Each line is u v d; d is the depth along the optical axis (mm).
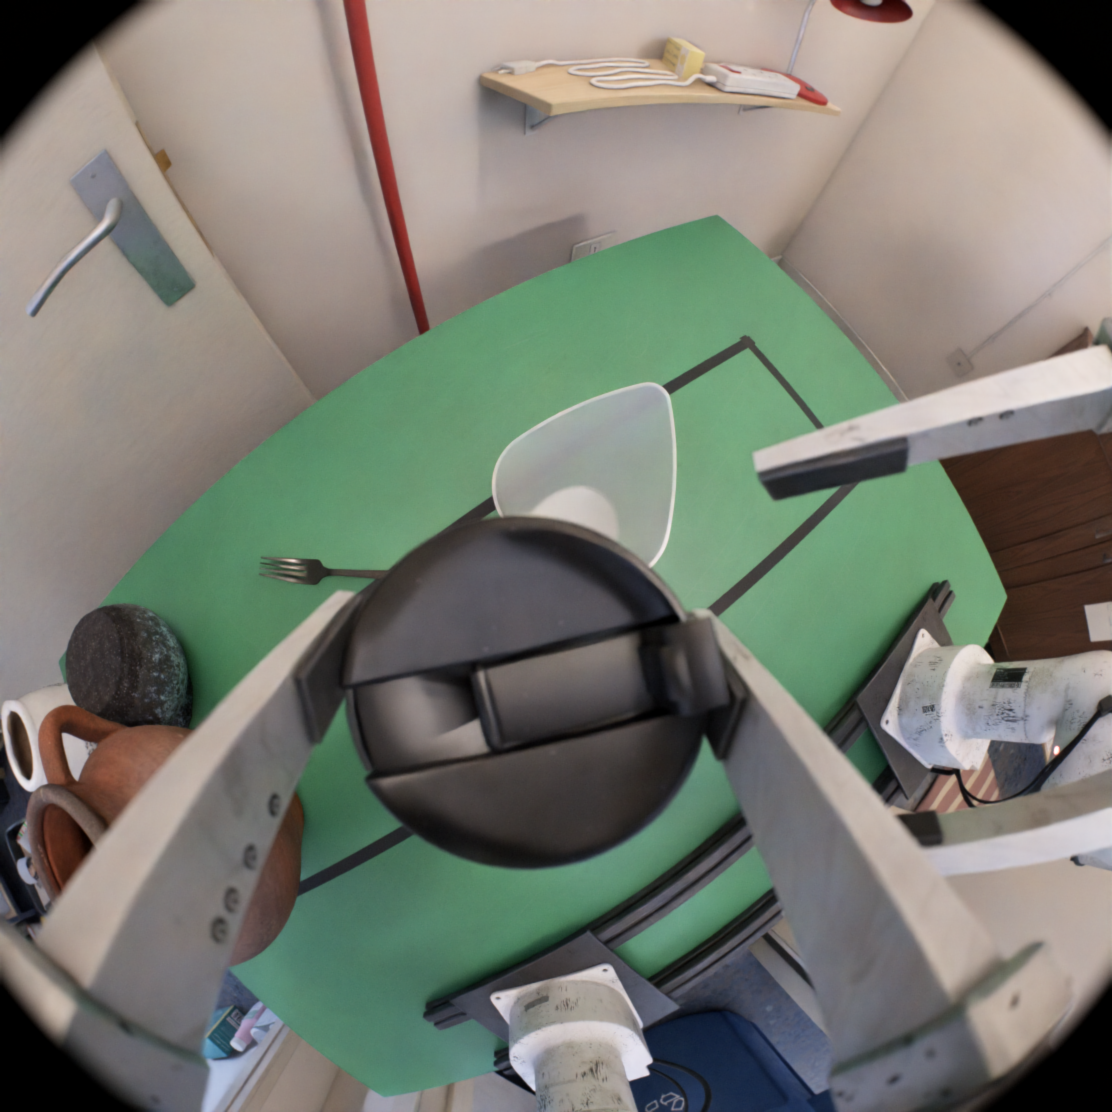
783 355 517
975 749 322
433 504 442
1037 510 797
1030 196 404
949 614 469
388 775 75
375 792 73
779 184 929
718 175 803
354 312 668
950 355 1042
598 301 507
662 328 506
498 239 712
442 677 84
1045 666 227
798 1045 861
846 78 494
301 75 228
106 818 135
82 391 278
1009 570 984
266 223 399
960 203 639
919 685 370
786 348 521
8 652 359
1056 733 190
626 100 360
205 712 378
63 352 223
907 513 490
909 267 973
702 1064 650
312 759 383
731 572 452
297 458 440
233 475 430
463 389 469
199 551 411
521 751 79
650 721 80
